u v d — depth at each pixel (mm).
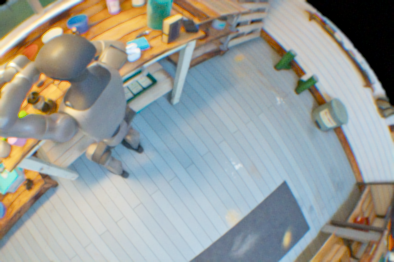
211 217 1632
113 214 1614
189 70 1542
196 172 1605
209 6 821
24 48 611
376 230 972
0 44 497
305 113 1583
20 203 1325
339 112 1202
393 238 878
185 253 1647
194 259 1647
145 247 1637
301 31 964
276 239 1653
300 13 706
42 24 542
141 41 685
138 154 1587
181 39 708
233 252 1650
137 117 1566
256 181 1620
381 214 1355
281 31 1201
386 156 935
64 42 270
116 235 1626
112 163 1191
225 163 1605
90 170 1587
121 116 709
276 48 1481
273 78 1554
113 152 1582
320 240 1674
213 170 1607
